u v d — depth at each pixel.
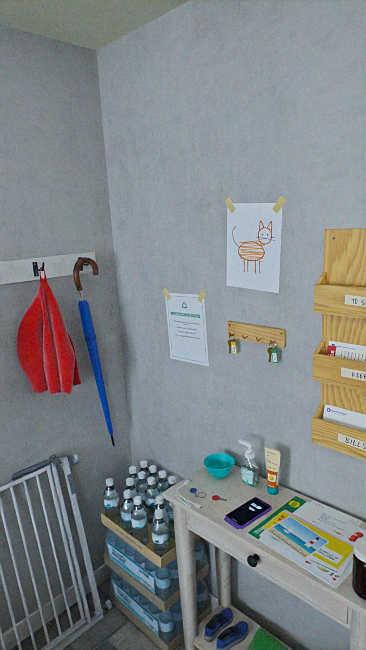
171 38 1.515
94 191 1.879
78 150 1.802
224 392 1.674
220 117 1.438
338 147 1.189
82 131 1.804
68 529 1.896
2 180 1.603
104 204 1.922
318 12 1.155
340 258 1.237
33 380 1.727
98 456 2.073
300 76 1.223
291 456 1.509
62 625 1.956
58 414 1.892
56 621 1.840
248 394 1.591
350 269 1.223
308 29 1.182
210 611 1.969
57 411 1.886
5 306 1.669
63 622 1.971
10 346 1.703
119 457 2.166
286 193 1.325
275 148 1.321
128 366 2.086
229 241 1.512
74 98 1.761
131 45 1.655
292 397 1.458
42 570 1.934
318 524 1.336
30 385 1.783
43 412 1.840
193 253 1.644
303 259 1.329
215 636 1.663
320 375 1.296
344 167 1.188
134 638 1.878
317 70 1.187
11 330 1.698
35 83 1.643
